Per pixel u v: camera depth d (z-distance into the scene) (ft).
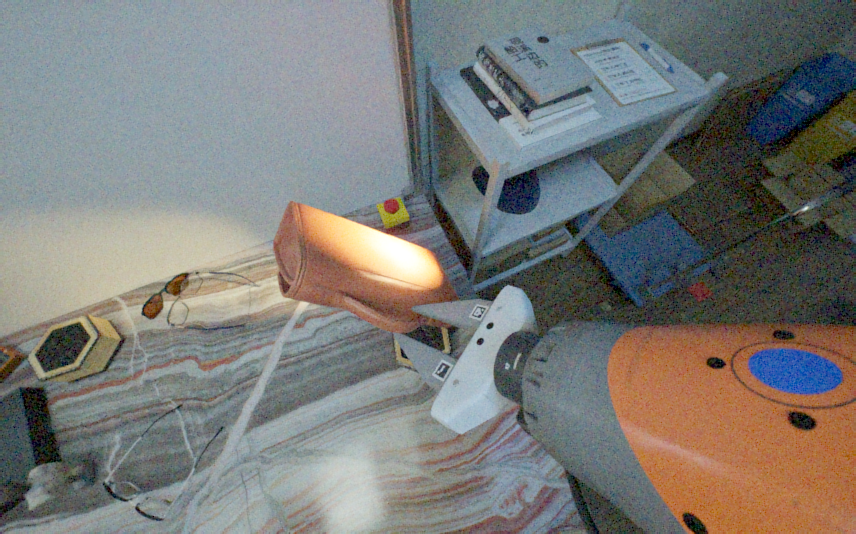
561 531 1.800
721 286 4.962
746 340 0.442
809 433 0.326
